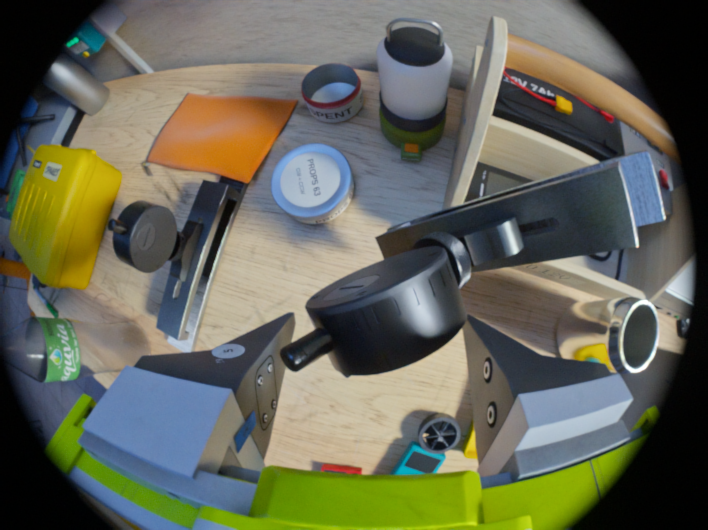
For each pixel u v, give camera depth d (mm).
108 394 64
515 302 295
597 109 205
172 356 87
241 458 72
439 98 249
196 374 79
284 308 331
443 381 295
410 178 331
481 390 92
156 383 71
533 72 141
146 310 360
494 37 126
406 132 304
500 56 130
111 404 62
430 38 205
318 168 317
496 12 209
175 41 371
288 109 365
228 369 83
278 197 318
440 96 246
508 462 60
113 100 452
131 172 401
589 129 206
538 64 133
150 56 415
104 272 383
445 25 259
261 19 315
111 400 63
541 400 61
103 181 359
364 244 328
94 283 385
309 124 361
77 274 353
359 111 353
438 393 294
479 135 178
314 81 348
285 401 316
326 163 316
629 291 217
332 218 333
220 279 348
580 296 281
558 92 216
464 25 248
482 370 94
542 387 67
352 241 331
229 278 346
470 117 203
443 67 210
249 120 366
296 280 334
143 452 51
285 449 307
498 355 86
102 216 379
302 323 326
